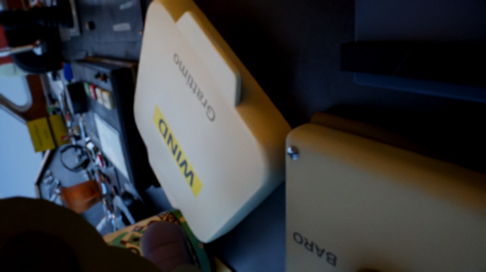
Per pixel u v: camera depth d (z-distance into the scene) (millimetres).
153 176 266
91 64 284
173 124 172
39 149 1057
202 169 158
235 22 131
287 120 124
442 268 62
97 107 295
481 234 54
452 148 69
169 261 107
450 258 60
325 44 98
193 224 194
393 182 68
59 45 600
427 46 52
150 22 159
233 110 120
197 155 158
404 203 66
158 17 149
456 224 57
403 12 54
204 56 126
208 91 131
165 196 286
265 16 116
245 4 123
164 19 145
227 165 136
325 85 103
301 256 104
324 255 94
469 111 69
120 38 257
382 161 71
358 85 93
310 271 102
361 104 94
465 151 67
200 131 147
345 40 92
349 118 94
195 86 139
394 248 72
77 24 389
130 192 372
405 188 65
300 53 108
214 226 168
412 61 54
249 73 133
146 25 164
